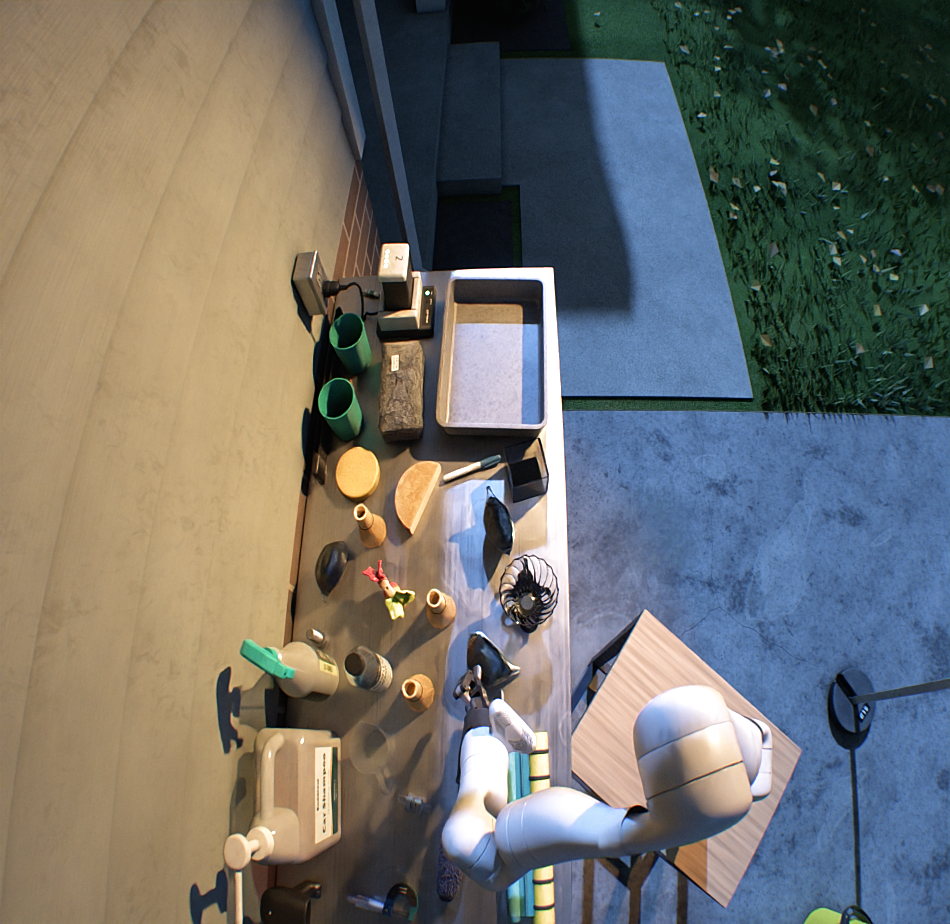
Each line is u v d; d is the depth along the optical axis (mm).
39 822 386
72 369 463
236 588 830
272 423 977
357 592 1066
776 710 1673
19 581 390
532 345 1234
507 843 510
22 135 368
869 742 1586
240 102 788
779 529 1899
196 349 719
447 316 1211
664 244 2406
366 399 1220
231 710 785
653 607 1845
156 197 586
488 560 1070
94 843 450
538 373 1206
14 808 361
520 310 1271
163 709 609
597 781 969
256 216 885
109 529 527
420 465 1123
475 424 1109
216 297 769
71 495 471
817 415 2052
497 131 2649
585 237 2446
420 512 1100
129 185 535
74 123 429
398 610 984
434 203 2492
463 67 2900
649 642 1054
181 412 684
